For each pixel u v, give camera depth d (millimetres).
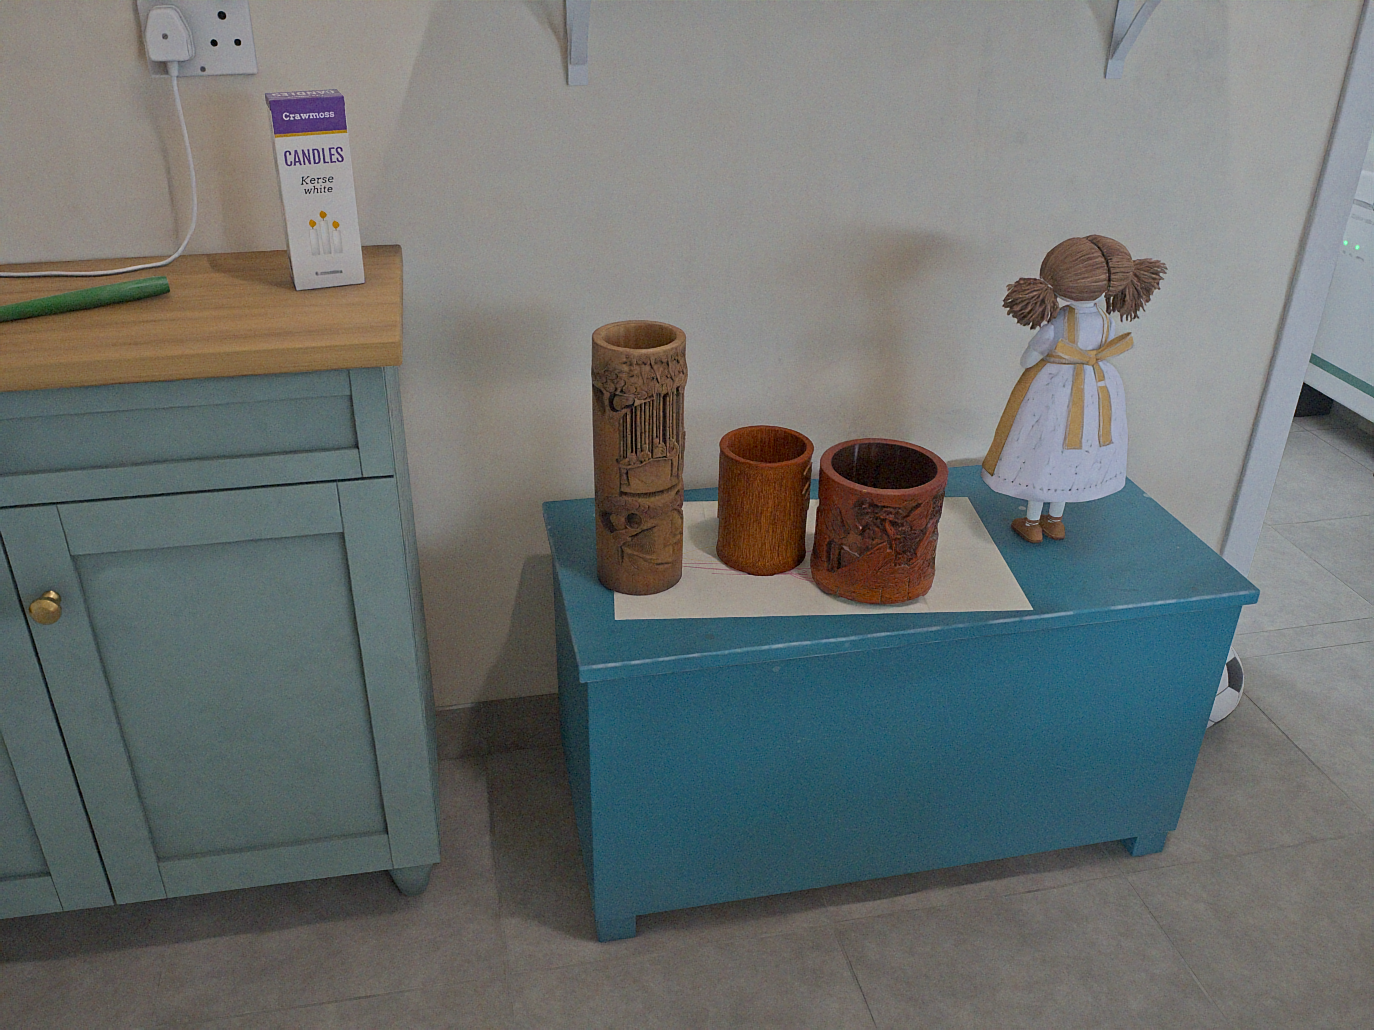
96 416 1135
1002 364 1696
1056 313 1360
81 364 1081
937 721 1431
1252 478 1879
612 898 1461
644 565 1374
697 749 1372
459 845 1656
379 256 1374
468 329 1506
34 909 1395
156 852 1401
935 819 1514
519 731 1823
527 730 1825
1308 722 1922
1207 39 1523
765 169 1486
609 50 1379
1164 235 1650
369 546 1255
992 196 1568
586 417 1600
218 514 1202
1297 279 1718
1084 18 1477
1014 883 1606
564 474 1635
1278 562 2381
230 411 1161
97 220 1350
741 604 1381
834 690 1372
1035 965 1483
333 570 1269
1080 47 1494
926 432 1725
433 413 1551
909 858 1539
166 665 1282
